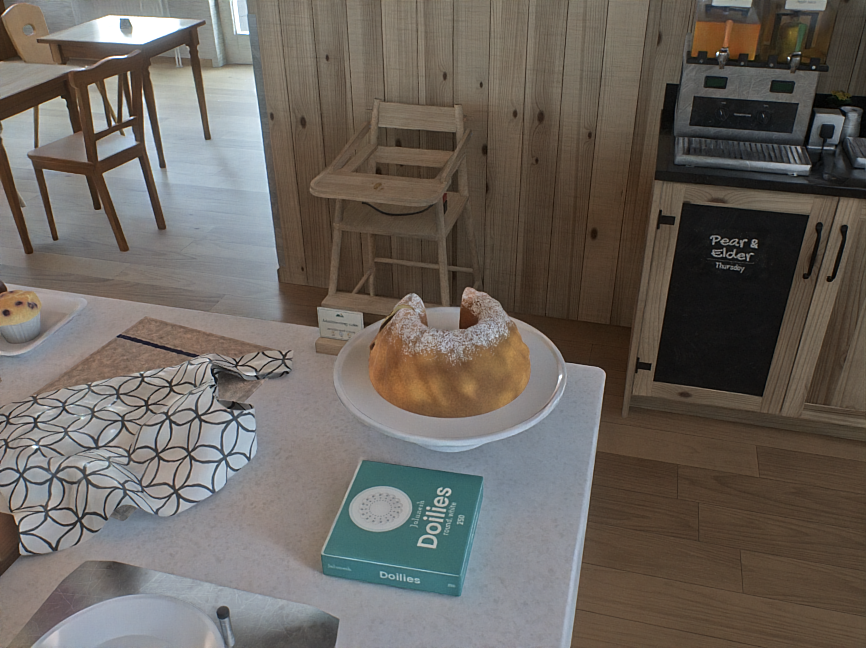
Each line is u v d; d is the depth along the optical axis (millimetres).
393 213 2794
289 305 3388
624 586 2110
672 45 2637
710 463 2522
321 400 1103
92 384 1118
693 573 2145
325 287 3517
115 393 1096
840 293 2304
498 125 2933
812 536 2255
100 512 880
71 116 3993
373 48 2905
